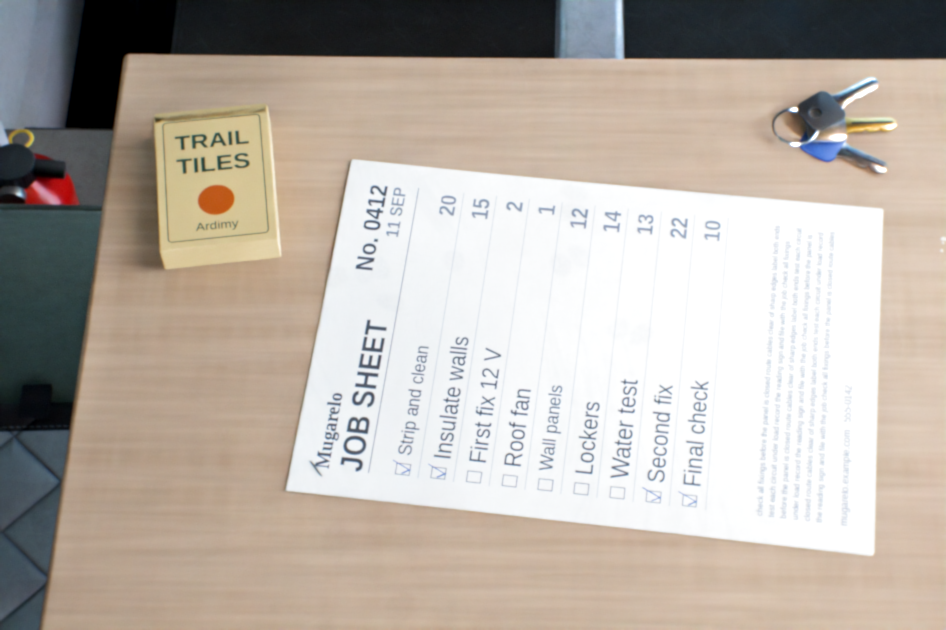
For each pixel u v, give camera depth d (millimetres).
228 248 1118
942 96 1183
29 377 1318
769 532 1038
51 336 1334
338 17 2145
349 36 2131
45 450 1285
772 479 1054
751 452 1062
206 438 1073
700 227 1137
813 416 1073
